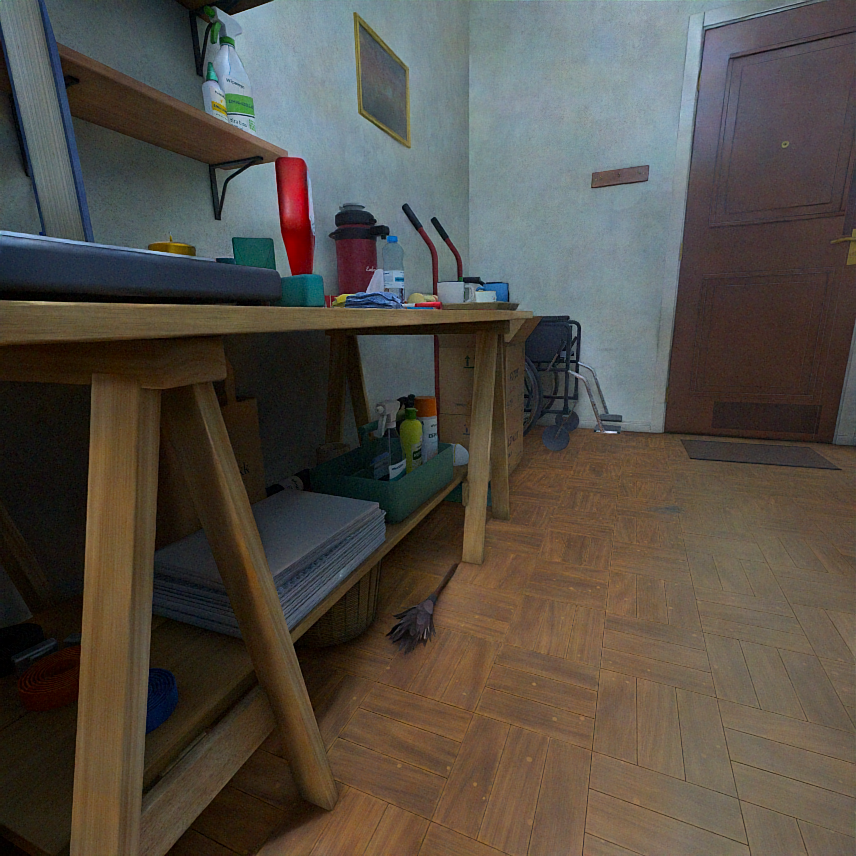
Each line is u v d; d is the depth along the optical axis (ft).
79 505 3.299
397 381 7.603
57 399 3.128
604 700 3.023
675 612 3.886
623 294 9.339
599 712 2.934
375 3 6.276
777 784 2.487
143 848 1.619
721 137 8.209
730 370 8.905
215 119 3.265
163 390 1.519
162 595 2.489
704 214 8.558
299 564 2.512
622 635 3.619
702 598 4.066
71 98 2.848
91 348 1.346
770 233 8.259
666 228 8.826
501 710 2.961
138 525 1.325
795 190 7.994
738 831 2.268
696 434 9.502
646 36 8.339
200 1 3.695
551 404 9.983
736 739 2.741
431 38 7.883
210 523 1.734
